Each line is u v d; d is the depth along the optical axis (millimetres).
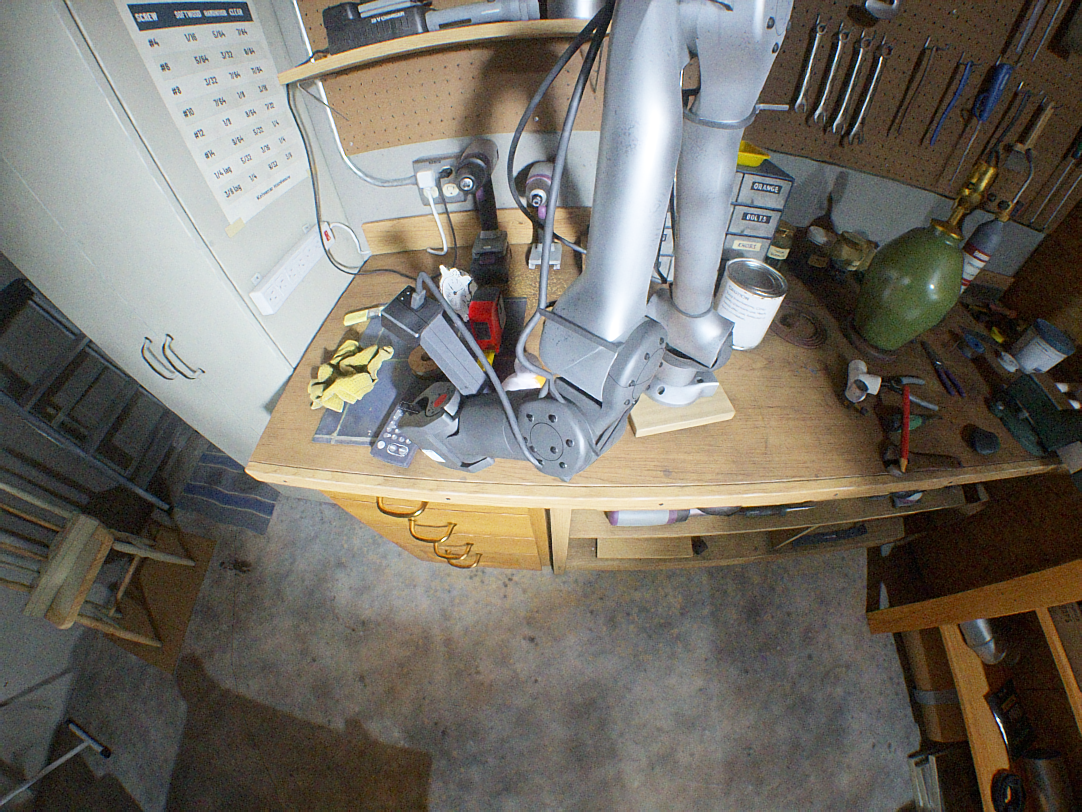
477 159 504
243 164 428
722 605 1056
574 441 240
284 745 774
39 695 584
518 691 934
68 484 897
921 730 652
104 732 655
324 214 673
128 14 181
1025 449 387
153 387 692
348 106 537
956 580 814
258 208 483
